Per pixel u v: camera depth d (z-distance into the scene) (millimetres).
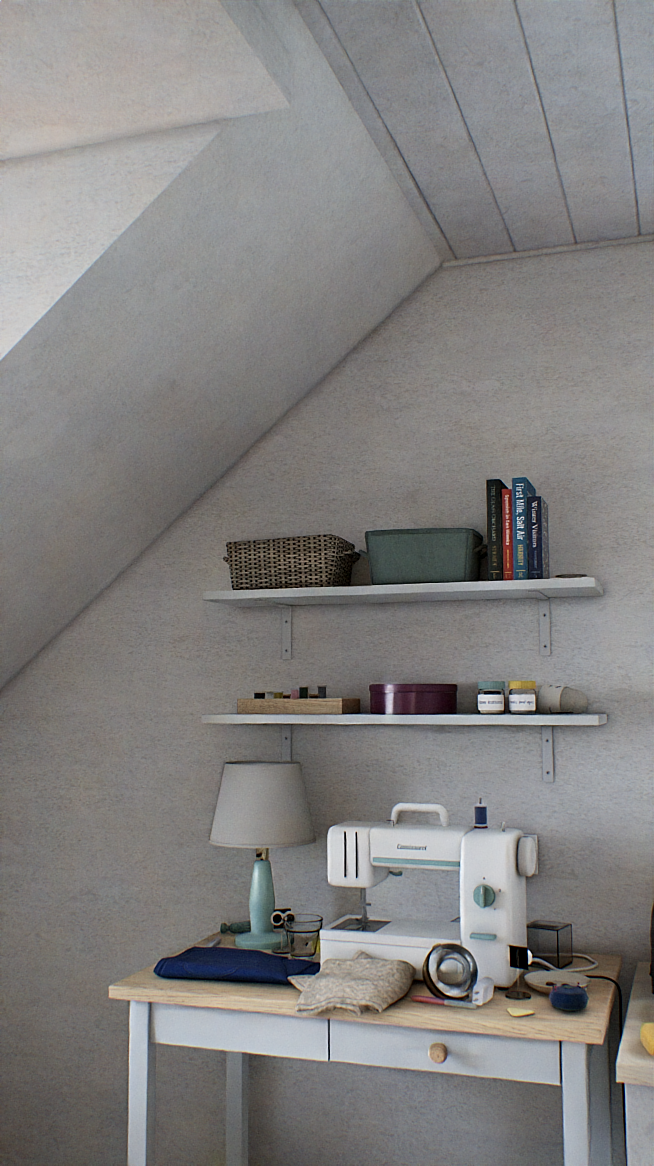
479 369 2552
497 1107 2381
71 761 2793
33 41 1534
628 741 2367
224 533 2718
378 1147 2454
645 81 1838
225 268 2047
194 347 2190
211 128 1748
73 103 1694
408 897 2486
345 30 1696
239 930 2514
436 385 2581
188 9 1464
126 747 2748
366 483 2613
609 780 2372
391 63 1784
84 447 2216
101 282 1846
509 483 2504
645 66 1795
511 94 1877
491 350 2547
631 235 2452
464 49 1746
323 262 2254
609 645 2399
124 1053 2670
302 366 2553
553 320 2508
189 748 2693
